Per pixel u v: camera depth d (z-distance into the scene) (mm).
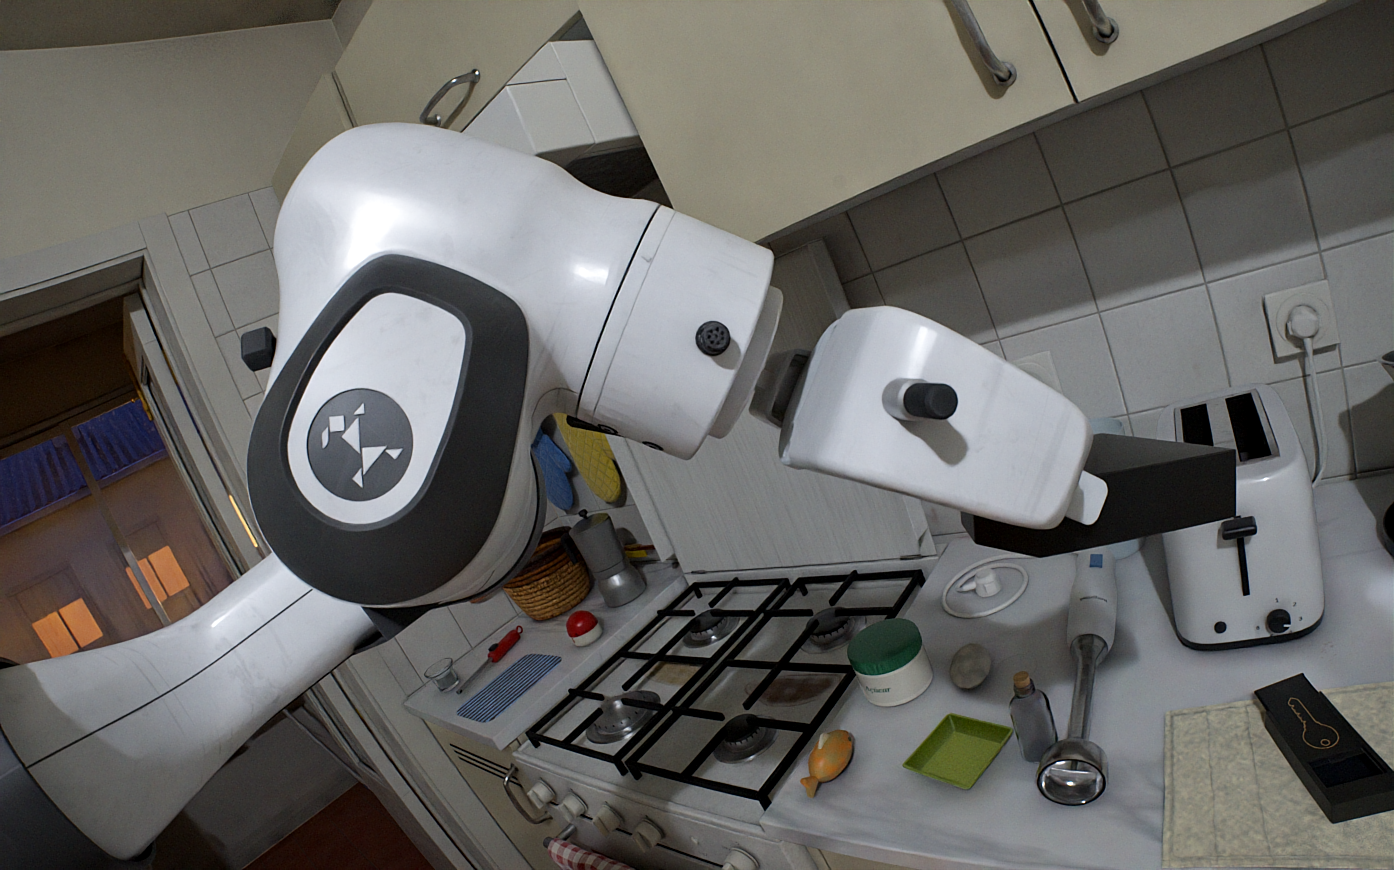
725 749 914
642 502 1438
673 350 227
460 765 1441
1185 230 717
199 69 1297
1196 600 574
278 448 182
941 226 917
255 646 271
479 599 1597
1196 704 536
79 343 2489
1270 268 666
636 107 738
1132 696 595
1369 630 482
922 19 522
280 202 1402
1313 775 384
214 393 1263
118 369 2608
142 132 1198
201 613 270
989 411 181
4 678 189
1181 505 249
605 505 1673
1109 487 249
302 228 215
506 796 1325
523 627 1587
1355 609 511
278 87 1439
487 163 226
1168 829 434
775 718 941
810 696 955
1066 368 889
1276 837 376
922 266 960
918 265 963
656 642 1341
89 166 1114
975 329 951
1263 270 673
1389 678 432
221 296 1304
